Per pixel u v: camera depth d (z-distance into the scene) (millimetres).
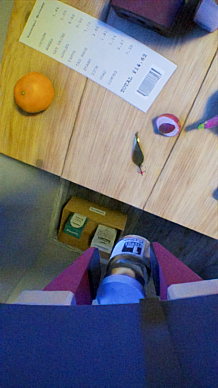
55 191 1108
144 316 50
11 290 952
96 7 249
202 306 54
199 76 272
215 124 262
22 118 352
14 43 290
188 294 69
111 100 313
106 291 118
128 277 116
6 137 375
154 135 327
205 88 279
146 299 60
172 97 294
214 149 318
